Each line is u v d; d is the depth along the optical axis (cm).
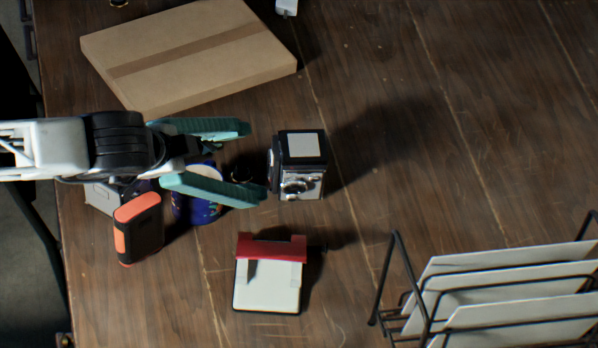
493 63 256.0
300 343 212.4
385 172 237.1
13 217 320.4
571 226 228.5
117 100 249.7
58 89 251.7
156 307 217.3
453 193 233.7
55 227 318.3
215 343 212.5
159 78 247.5
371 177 236.3
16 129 169.0
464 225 228.8
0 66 254.3
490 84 252.1
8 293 305.1
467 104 248.5
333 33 262.0
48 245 264.1
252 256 210.2
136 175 173.3
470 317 178.0
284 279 219.2
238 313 216.4
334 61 256.6
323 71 254.7
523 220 229.4
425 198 232.9
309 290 219.5
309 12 266.2
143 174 179.4
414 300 202.1
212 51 252.3
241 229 228.4
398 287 219.8
